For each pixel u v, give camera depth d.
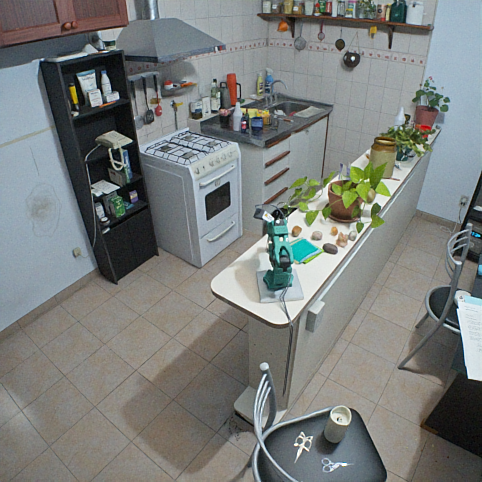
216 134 2.756
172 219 2.622
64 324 2.281
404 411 1.763
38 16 1.382
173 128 2.789
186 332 2.242
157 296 2.503
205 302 2.454
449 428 1.562
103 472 1.527
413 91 2.775
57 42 1.804
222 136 2.783
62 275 2.406
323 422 1.293
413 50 2.608
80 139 2.158
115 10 1.691
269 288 1.269
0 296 2.052
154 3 2.028
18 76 1.707
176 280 2.637
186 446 1.650
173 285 2.594
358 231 1.551
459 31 2.337
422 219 3.271
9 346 2.114
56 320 2.308
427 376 1.927
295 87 3.420
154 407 1.820
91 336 2.205
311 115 3.017
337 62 3.041
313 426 1.281
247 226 3.127
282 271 1.173
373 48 2.791
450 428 1.558
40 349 2.108
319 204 1.765
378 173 1.457
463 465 1.499
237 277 1.341
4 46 1.353
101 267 2.610
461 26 2.311
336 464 1.154
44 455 1.572
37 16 1.379
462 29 2.317
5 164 1.825
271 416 1.283
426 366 1.983
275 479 1.126
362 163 2.167
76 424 1.720
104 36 2.018
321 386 1.916
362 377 1.950
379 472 1.126
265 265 1.395
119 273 2.580
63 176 2.159
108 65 2.076
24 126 1.839
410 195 2.631
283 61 3.350
